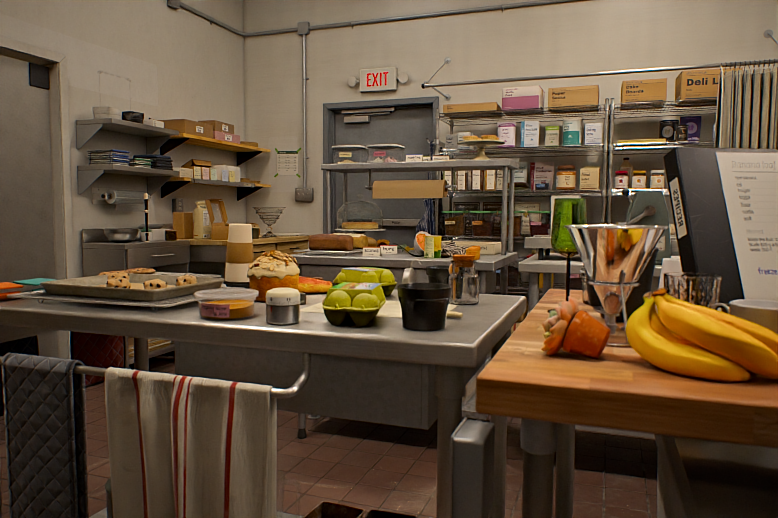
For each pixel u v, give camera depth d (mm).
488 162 2933
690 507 838
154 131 4215
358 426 3156
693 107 4438
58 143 3825
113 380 1124
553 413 687
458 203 4938
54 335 3900
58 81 3795
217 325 1101
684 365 709
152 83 4568
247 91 5697
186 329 1123
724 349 687
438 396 1000
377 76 5197
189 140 4716
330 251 2870
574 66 4698
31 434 1195
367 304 1071
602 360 796
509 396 703
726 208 1103
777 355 717
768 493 914
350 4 5290
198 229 4549
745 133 3705
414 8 5098
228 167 5034
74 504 1178
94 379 1767
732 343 682
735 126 3730
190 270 5048
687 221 1089
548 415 690
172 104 4782
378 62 5238
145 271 1757
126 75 4323
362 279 1436
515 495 2390
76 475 1176
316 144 5492
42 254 3800
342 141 5517
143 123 4298
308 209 5563
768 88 3645
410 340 977
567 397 681
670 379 706
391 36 5183
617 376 718
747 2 4278
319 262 2835
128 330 1170
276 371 1133
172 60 4767
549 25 4740
